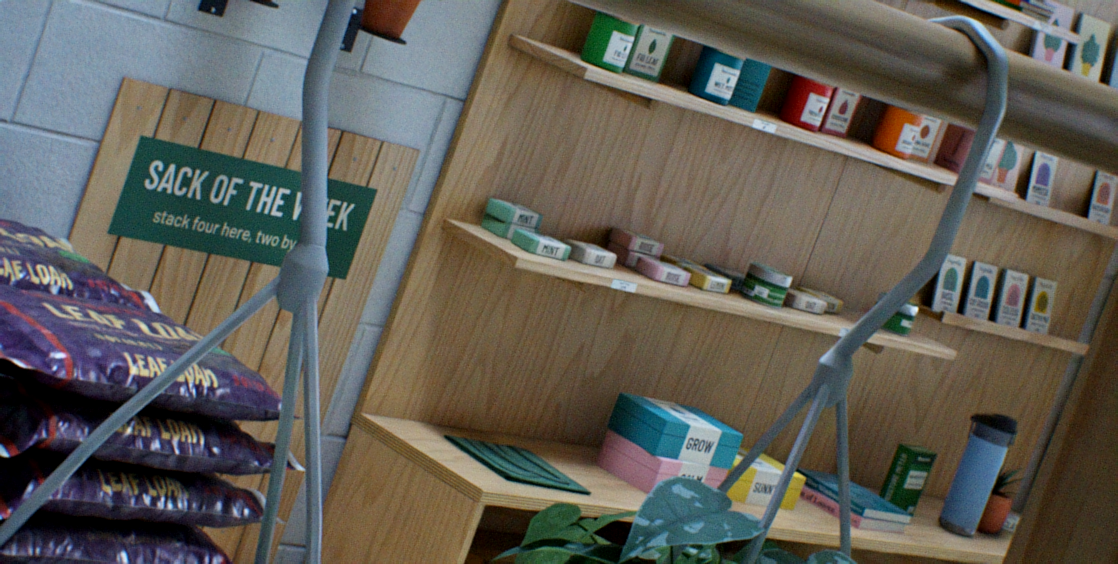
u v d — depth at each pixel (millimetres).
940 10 5362
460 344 4802
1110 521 1261
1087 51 5695
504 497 4518
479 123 4646
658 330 5139
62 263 3827
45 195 4132
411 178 4616
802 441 991
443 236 4683
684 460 4950
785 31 896
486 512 5013
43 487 810
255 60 4307
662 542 971
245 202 4382
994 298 5823
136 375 3439
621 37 4570
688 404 5273
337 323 4607
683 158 5018
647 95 4609
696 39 884
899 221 5511
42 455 3447
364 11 4332
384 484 4635
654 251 4953
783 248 5298
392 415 4752
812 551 5247
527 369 4938
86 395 3415
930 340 5480
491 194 4724
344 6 818
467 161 4659
